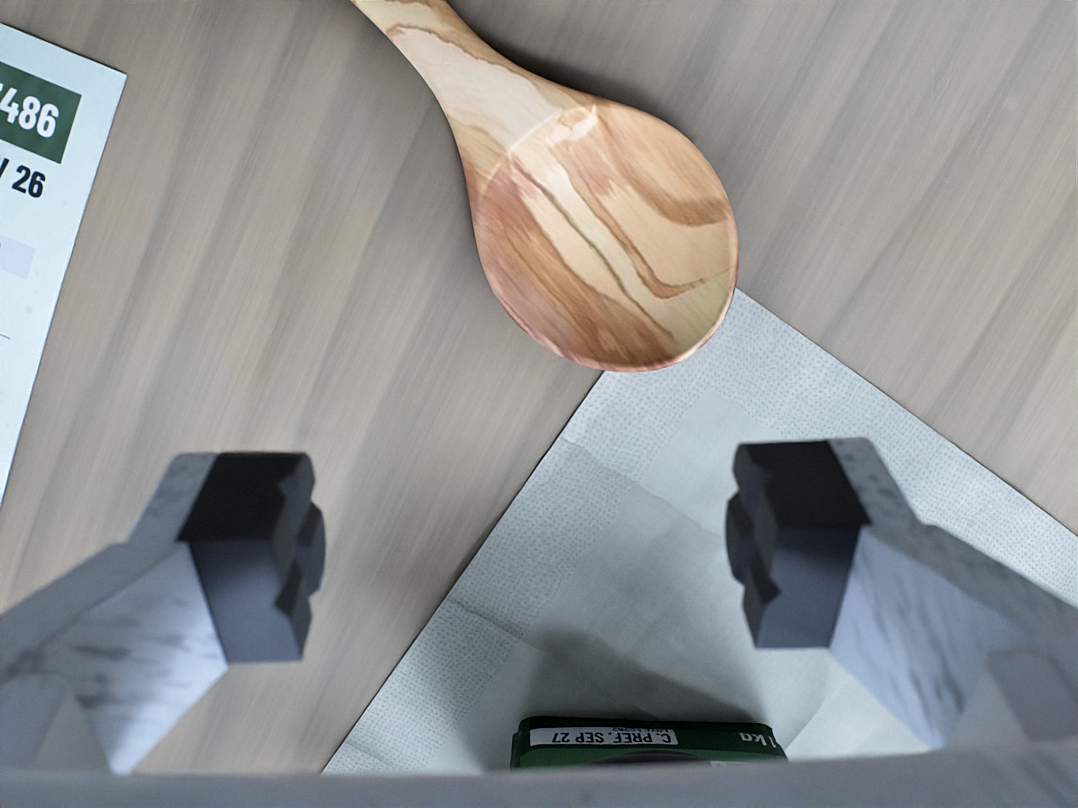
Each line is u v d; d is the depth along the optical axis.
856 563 0.082
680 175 0.228
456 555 0.270
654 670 0.281
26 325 0.246
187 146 0.237
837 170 0.245
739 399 0.260
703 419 0.261
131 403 0.254
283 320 0.250
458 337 0.253
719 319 0.228
